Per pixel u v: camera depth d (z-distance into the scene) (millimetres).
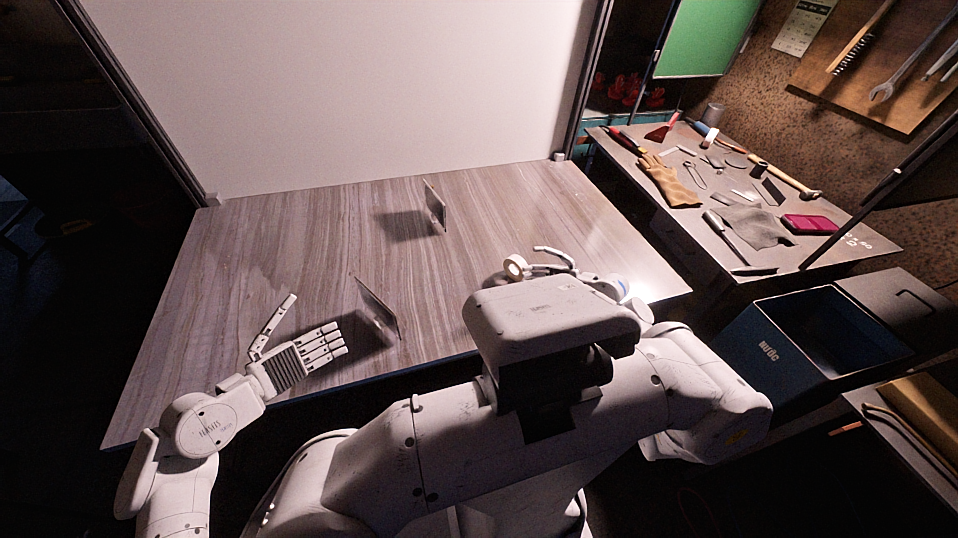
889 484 1292
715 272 1094
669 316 1495
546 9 1157
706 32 1430
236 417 532
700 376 374
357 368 843
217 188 1239
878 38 1136
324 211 1256
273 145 1194
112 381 1469
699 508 1264
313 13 975
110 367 1510
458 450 290
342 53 1065
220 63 990
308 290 1001
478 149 1463
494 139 1453
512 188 1427
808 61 1331
